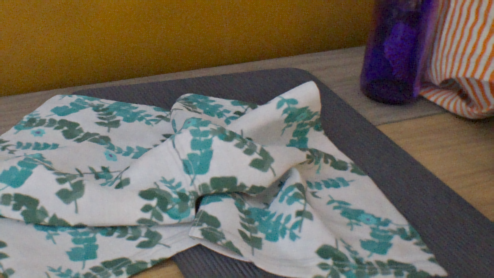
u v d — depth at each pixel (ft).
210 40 3.391
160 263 2.296
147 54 3.292
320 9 3.563
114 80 3.276
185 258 2.295
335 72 3.420
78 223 2.364
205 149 2.440
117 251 2.309
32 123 2.865
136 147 2.749
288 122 2.689
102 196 2.364
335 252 2.291
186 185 2.422
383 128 3.046
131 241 2.347
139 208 2.361
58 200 2.382
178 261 2.282
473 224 2.535
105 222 2.366
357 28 3.692
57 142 2.774
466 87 3.176
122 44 3.227
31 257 2.249
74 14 3.091
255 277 2.248
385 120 3.097
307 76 3.332
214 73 3.331
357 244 2.377
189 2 3.278
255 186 2.426
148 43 3.274
